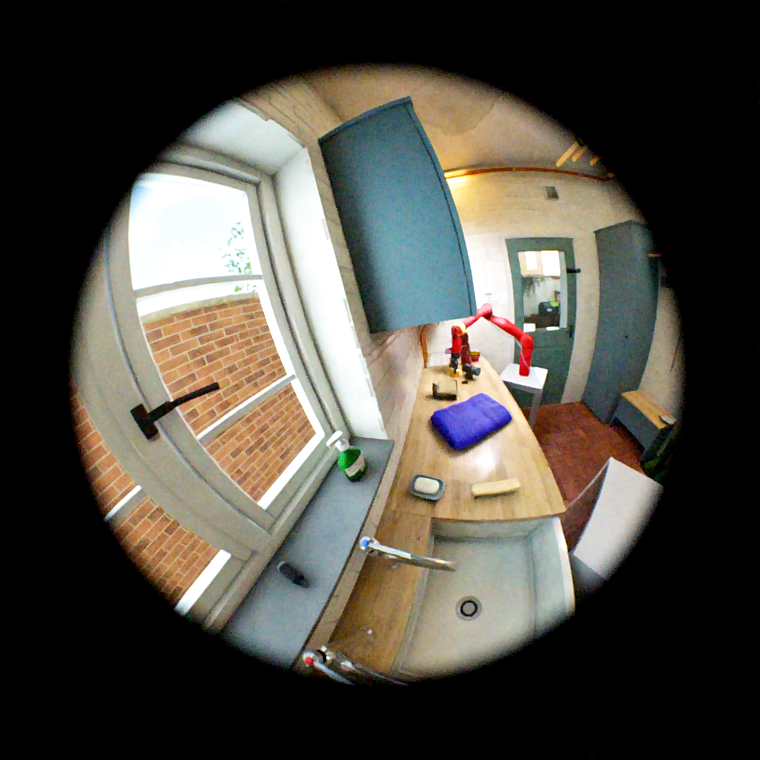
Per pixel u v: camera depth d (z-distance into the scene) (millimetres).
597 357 966
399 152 223
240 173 176
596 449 742
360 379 477
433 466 582
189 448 168
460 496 434
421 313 423
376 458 481
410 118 149
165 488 108
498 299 1344
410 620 157
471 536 412
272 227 309
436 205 280
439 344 1779
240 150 125
